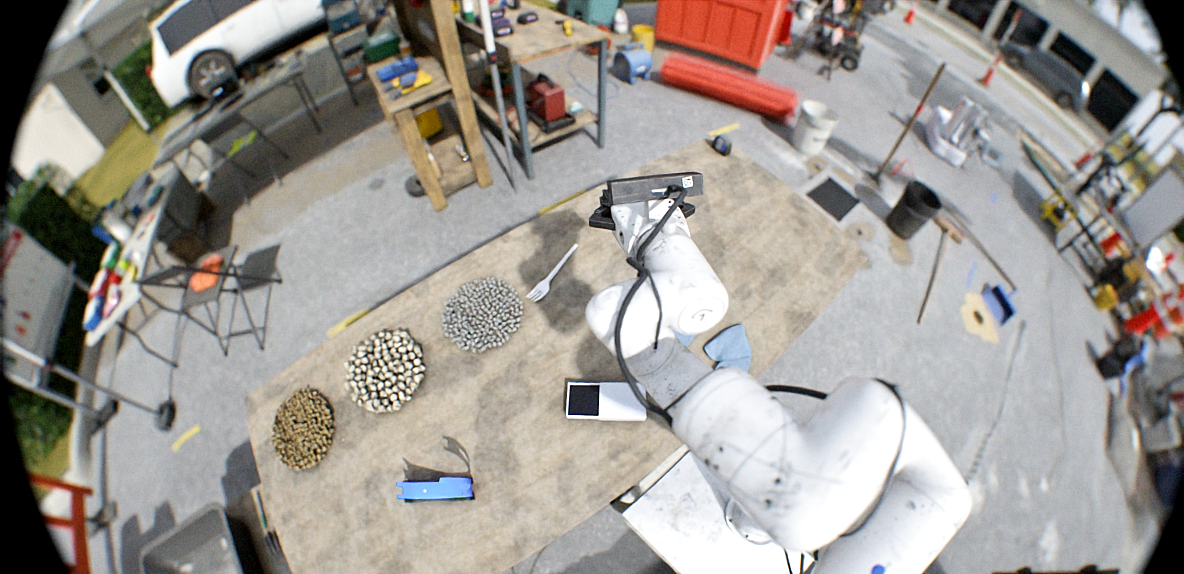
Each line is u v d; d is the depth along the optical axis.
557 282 0.972
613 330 0.377
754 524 0.577
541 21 1.945
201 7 2.291
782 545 0.203
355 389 0.745
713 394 0.280
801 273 1.004
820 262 1.028
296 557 0.542
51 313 0.836
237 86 2.158
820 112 2.491
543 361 0.854
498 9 1.772
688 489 0.725
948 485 0.181
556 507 0.679
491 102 2.479
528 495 0.690
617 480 0.712
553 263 1.004
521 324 0.904
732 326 0.910
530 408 0.793
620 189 0.451
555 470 0.721
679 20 3.221
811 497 0.194
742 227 1.091
